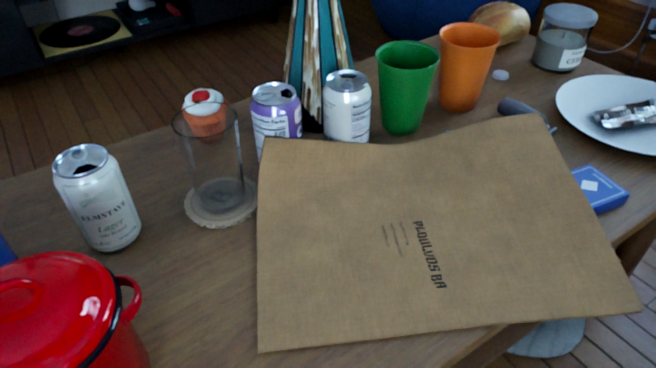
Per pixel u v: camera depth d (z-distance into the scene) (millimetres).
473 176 624
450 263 534
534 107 781
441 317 483
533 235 558
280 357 458
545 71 871
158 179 659
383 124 736
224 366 452
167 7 1947
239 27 2132
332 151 634
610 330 973
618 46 1892
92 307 350
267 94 597
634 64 1719
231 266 542
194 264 545
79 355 330
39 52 1730
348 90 596
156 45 2006
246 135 735
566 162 673
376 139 722
